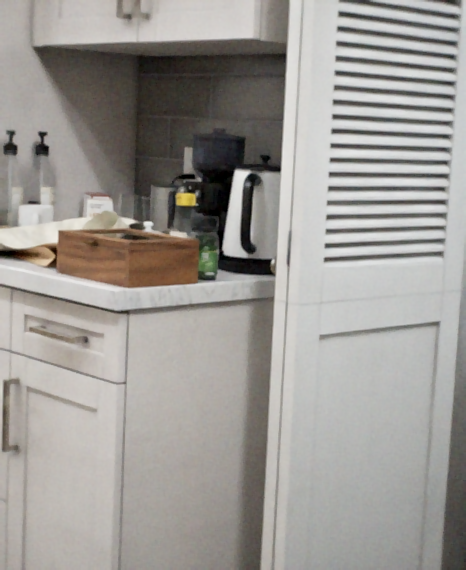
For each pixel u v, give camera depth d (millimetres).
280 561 2234
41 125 2902
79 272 2281
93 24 2665
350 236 2237
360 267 2262
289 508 2217
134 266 2171
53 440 2356
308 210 2146
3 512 2497
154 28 2512
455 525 2856
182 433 2309
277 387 2212
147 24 2528
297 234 2152
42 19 2811
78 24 2706
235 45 2493
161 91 3018
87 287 2203
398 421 2406
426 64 2311
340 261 2236
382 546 2425
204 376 2328
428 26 2325
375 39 2211
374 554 2412
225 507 2416
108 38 2629
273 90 2729
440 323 2442
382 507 2409
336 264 2223
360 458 2344
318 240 2173
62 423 2330
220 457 2387
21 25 2828
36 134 2896
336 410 2279
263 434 2463
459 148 2407
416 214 2374
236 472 2424
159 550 2308
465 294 2761
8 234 2522
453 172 2404
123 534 2240
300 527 2243
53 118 2923
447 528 2835
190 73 2934
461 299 2753
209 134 2896
